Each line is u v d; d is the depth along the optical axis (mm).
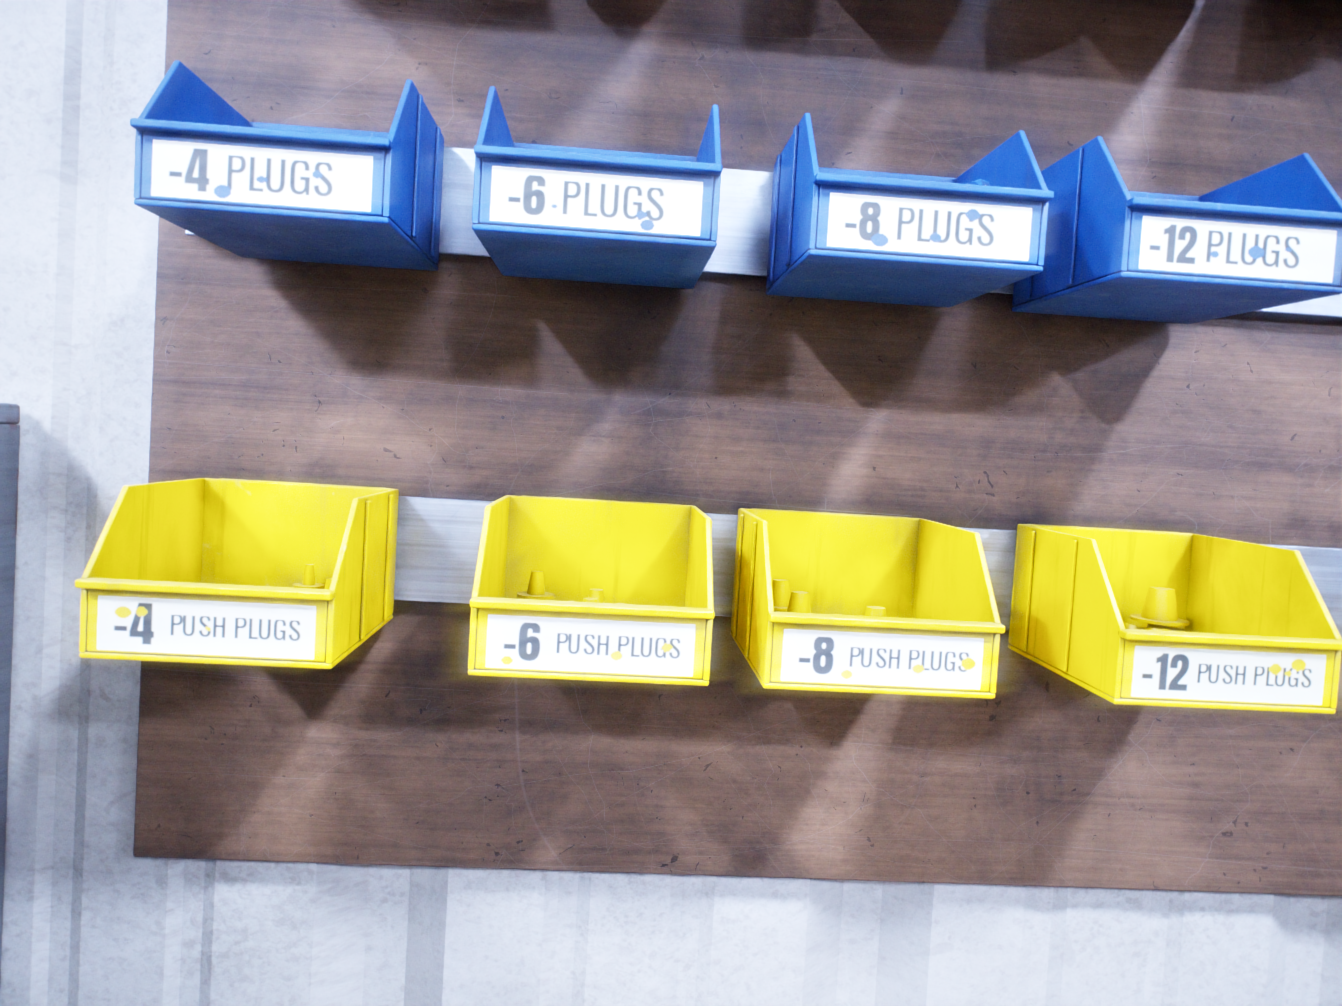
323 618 473
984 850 649
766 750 637
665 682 484
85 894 636
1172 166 639
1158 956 687
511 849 630
